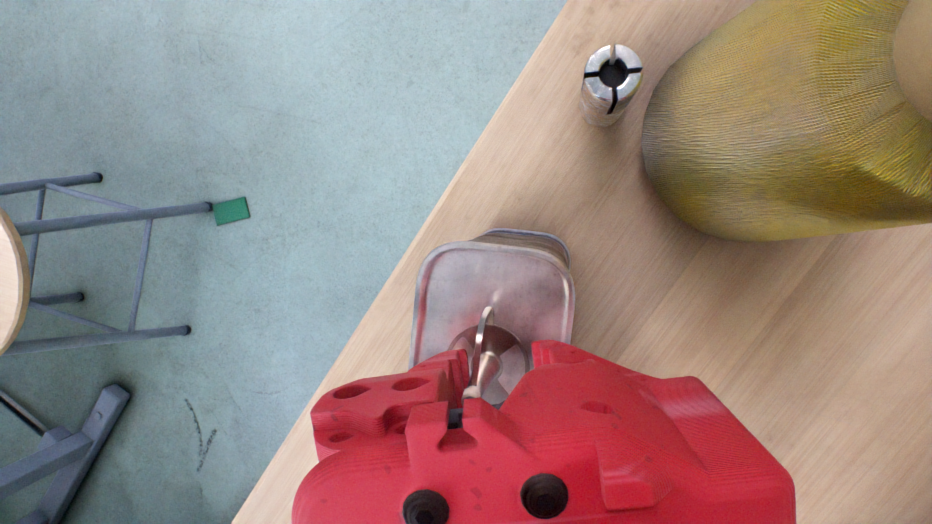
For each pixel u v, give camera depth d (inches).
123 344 53.54
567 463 2.77
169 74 50.41
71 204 53.29
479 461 2.79
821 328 9.99
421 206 47.38
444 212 11.00
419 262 11.17
